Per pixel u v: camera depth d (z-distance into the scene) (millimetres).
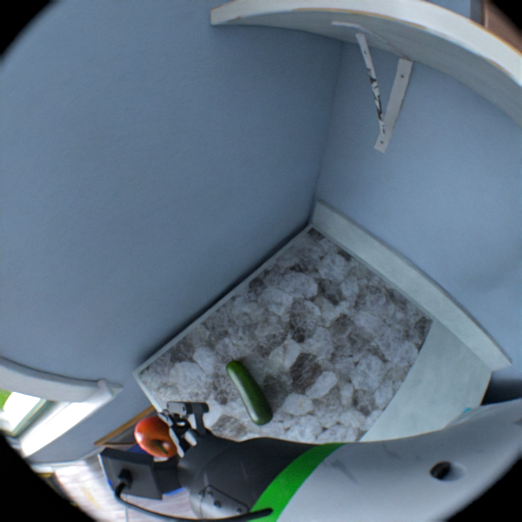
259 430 295
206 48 131
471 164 210
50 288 141
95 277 196
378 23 58
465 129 185
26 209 88
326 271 515
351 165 411
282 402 333
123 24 59
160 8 67
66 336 182
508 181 161
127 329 295
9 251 80
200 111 183
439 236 337
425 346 384
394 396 321
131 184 178
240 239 413
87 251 171
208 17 102
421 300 442
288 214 507
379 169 366
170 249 281
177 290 352
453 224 297
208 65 148
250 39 149
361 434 275
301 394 343
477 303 312
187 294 386
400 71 201
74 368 212
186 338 407
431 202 315
